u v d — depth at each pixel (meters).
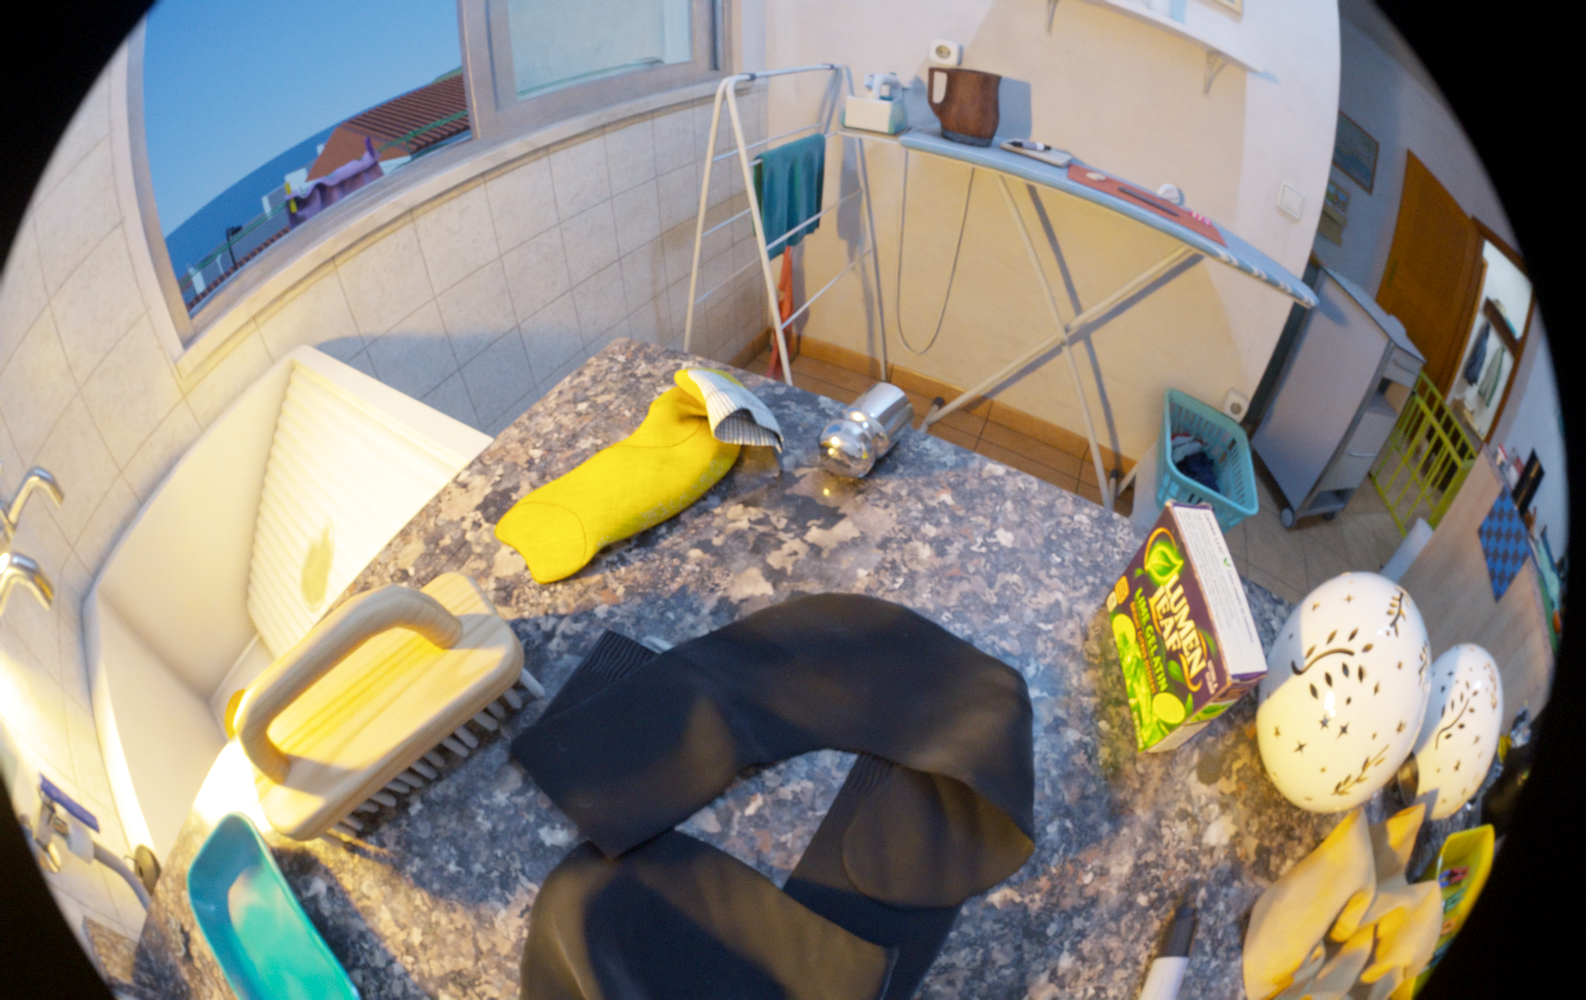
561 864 0.184
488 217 0.823
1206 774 0.195
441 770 0.207
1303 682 0.156
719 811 0.204
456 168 0.694
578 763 0.206
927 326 1.634
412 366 0.825
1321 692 0.144
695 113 1.130
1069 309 1.349
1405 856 0.091
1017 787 0.189
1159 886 0.165
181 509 0.456
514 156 0.778
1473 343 1.314
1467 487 0.589
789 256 1.700
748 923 0.173
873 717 0.225
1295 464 1.358
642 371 0.379
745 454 0.326
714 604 0.264
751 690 0.234
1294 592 1.273
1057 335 1.269
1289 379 1.326
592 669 0.240
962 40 0.963
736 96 1.216
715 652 0.245
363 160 0.774
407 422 0.451
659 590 0.269
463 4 0.530
